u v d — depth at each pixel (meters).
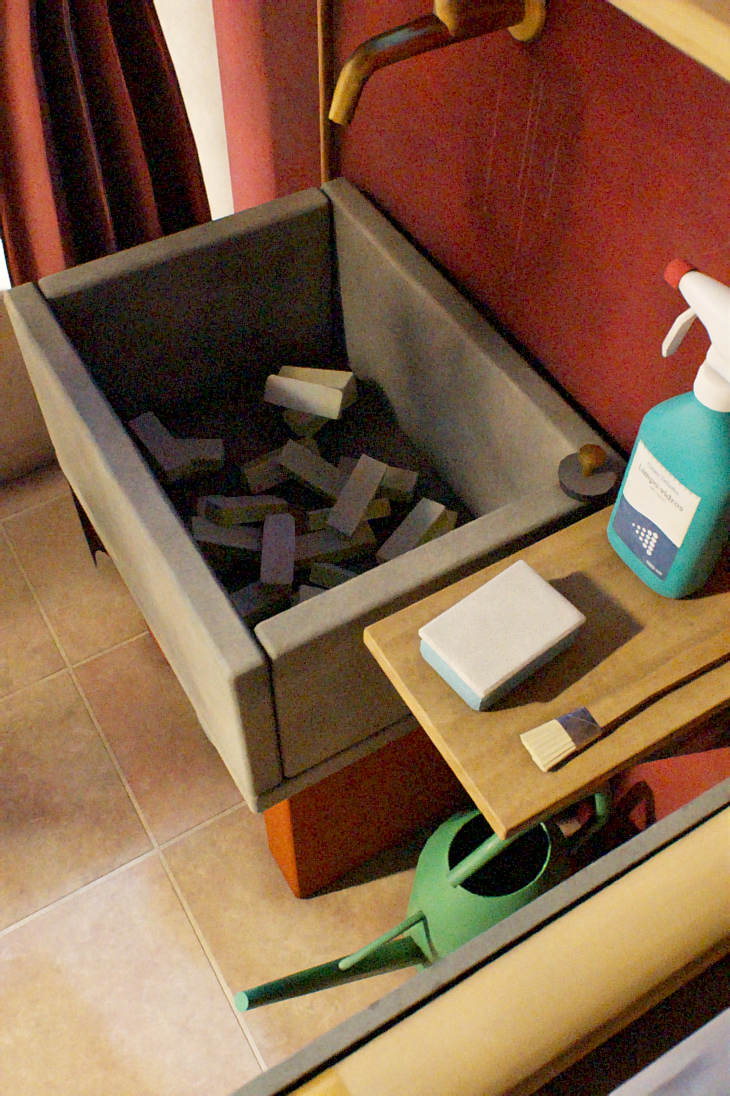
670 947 0.467
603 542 0.799
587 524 0.809
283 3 1.110
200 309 1.103
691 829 0.523
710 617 0.758
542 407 0.910
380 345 1.139
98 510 1.035
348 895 1.269
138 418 1.121
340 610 0.780
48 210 1.040
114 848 1.301
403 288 1.034
